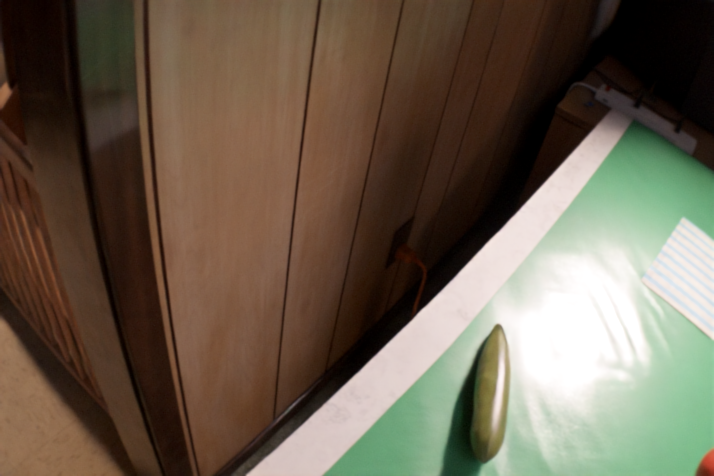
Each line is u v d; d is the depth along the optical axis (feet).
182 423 3.089
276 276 3.077
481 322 2.217
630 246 2.628
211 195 2.257
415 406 1.936
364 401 1.930
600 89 4.860
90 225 1.803
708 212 2.923
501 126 4.996
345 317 4.336
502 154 5.525
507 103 4.787
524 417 1.948
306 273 3.362
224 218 2.412
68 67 1.410
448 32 3.161
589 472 1.808
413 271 5.150
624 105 4.772
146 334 2.302
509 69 4.365
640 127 3.351
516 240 2.552
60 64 1.418
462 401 1.970
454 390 1.997
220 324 2.859
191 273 2.424
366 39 2.540
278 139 2.424
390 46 2.741
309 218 3.029
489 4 3.405
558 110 4.763
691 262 2.604
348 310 4.305
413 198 4.138
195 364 2.863
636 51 5.271
